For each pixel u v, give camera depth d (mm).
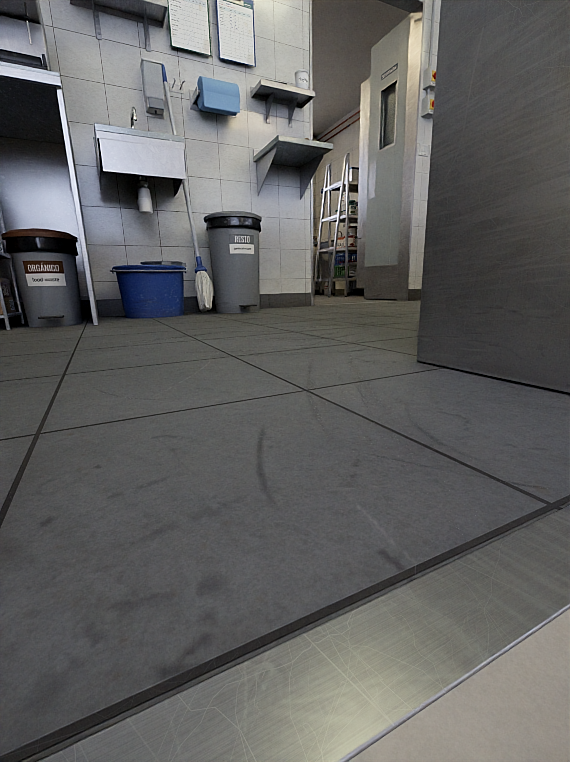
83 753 106
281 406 418
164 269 1907
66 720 115
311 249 2637
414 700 117
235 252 2036
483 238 494
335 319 1530
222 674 126
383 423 357
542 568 169
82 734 112
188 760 103
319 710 115
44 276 1507
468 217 509
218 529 206
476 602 152
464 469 264
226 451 305
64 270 1553
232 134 2243
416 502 226
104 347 916
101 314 2142
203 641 140
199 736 109
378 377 538
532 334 454
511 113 441
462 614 147
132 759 104
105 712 117
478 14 460
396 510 218
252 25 2126
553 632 140
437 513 214
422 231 3051
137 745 107
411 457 285
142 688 124
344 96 5178
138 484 256
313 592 161
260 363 664
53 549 193
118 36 1900
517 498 227
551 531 194
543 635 139
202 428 357
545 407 390
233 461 287
